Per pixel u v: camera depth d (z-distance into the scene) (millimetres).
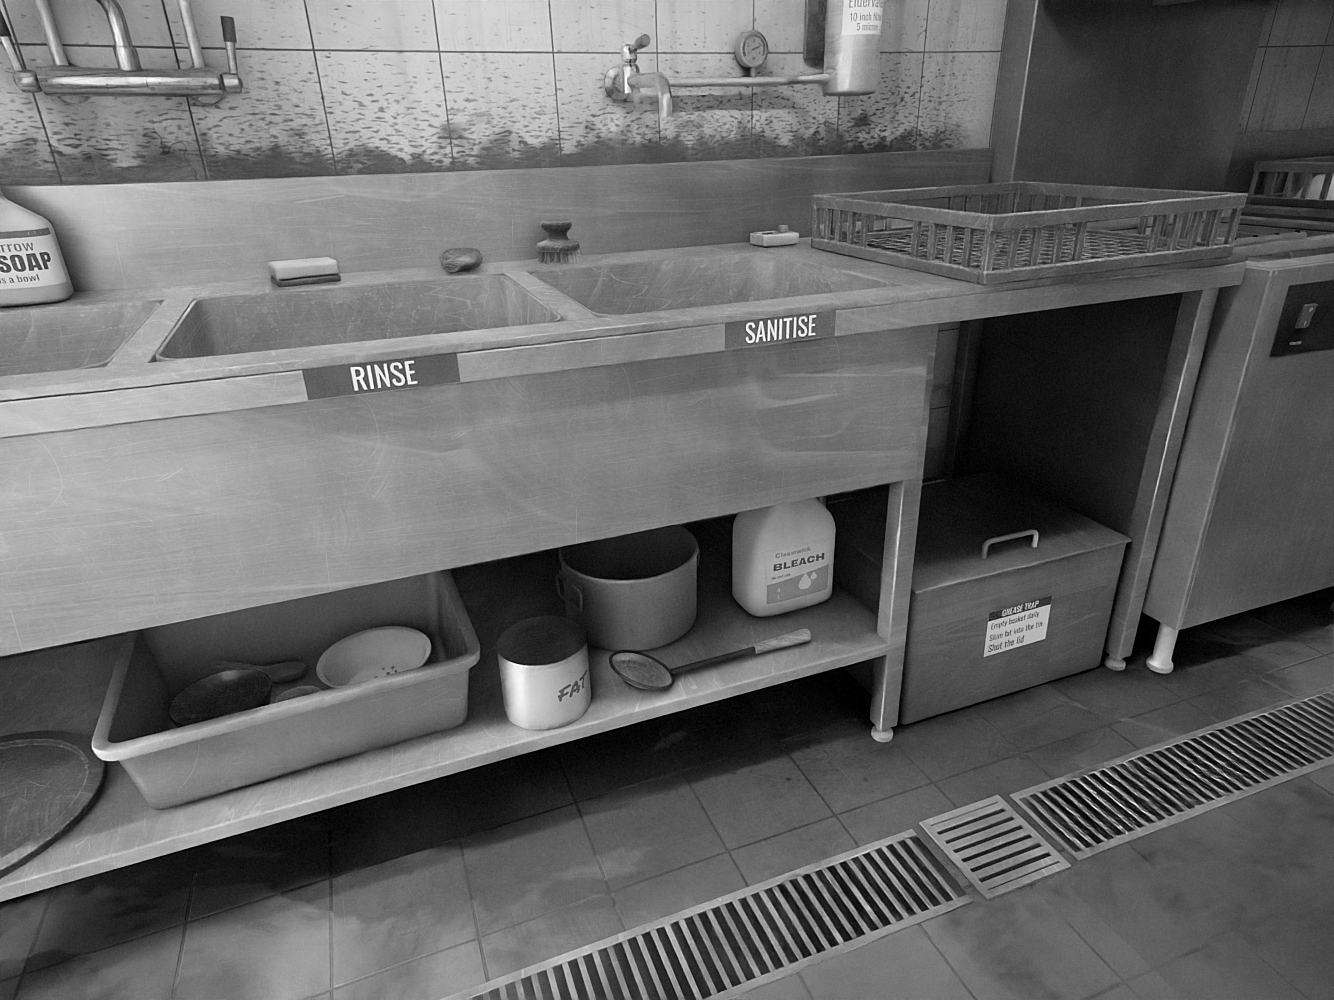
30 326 1245
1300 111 2214
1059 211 1232
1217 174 2080
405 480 1041
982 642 1611
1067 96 1841
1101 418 1749
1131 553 1678
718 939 1213
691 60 1605
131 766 1113
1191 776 1490
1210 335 1503
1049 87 1816
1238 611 1724
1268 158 2208
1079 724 1621
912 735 1601
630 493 1164
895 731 1613
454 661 1232
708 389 1149
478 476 1073
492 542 1115
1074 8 1768
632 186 1631
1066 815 1412
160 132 1350
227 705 1333
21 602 935
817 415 1231
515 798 1477
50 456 893
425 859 1361
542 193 1575
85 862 1094
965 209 1748
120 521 940
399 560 1077
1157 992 1132
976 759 1538
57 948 1239
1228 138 2050
